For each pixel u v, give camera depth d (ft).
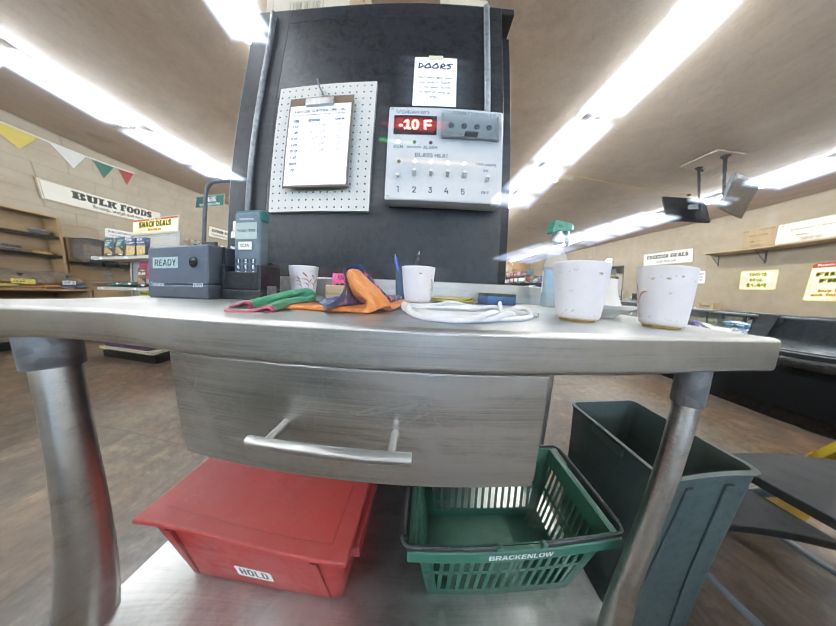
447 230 2.395
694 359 0.699
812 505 1.227
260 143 2.301
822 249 9.948
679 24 4.161
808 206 10.337
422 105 2.249
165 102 6.691
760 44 4.615
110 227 9.924
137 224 7.395
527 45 5.283
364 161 2.262
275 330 0.699
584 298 0.966
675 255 18.316
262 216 1.468
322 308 0.994
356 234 2.406
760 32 4.441
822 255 9.938
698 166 9.013
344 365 0.710
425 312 0.970
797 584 1.905
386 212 2.380
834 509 1.228
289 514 1.334
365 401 0.761
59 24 4.946
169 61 5.345
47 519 2.101
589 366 0.703
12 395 4.240
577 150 10.065
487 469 0.785
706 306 14.405
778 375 4.466
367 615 1.207
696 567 1.283
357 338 0.699
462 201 2.146
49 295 8.138
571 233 25.162
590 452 1.955
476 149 2.089
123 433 3.329
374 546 1.725
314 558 1.082
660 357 0.699
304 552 1.105
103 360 6.323
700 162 8.694
